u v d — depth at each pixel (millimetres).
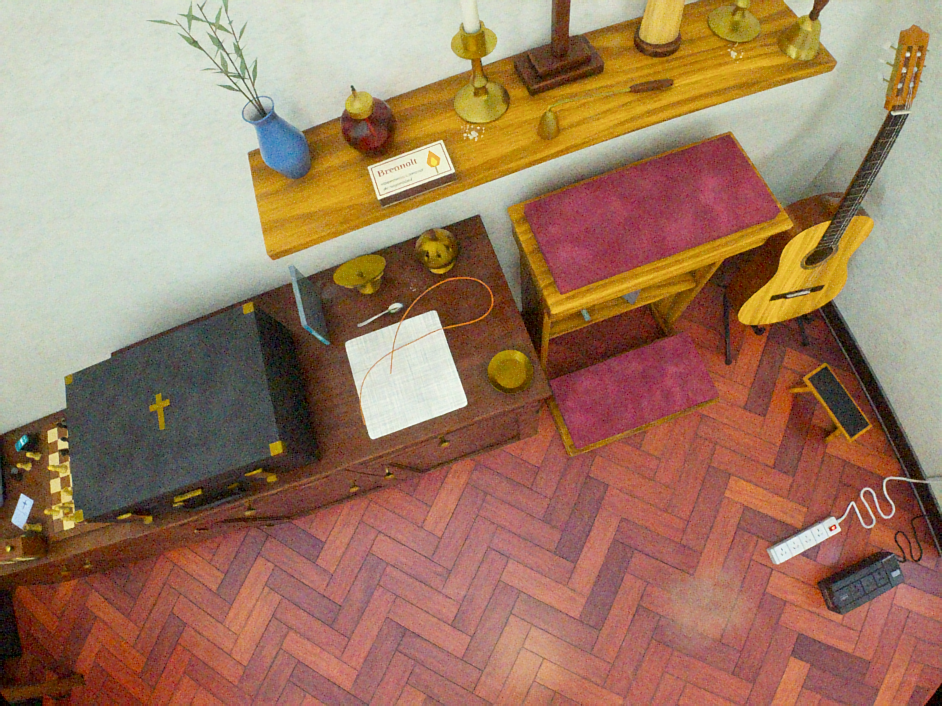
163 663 1643
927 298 1283
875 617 1425
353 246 1109
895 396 1527
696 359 1604
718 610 1507
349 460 999
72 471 881
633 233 988
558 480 1698
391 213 712
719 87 705
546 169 1082
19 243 754
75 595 1754
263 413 872
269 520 1477
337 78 708
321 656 1602
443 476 1748
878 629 1411
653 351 1630
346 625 1627
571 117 716
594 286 991
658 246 973
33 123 584
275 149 669
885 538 1498
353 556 1697
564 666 1512
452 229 1139
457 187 707
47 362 1096
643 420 1564
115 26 523
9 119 562
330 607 1651
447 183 703
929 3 886
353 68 701
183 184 785
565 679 1499
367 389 1039
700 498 1623
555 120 685
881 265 1420
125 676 1638
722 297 1830
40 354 1056
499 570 1630
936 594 1409
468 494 1719
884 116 1214
